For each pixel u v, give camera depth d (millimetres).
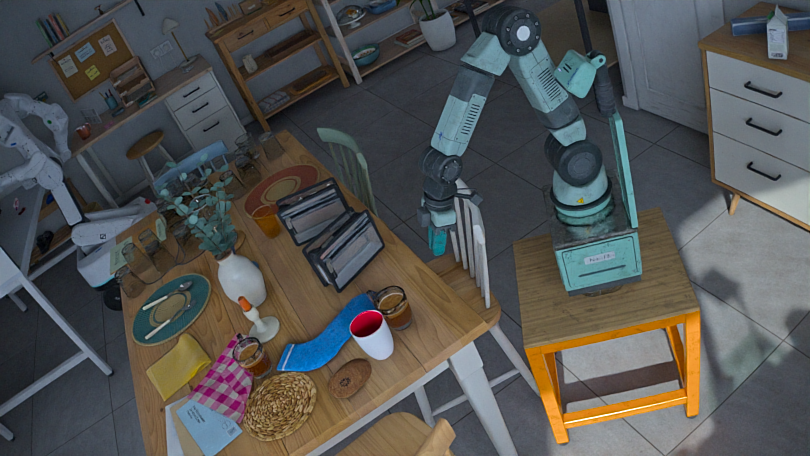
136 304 1939
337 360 1430
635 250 1413
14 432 2826
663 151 2807
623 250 1410
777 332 1849
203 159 1514
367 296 1549
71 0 3818
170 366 1615
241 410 1399
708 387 1808
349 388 1329
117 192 4546
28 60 3829
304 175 2196
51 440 2677
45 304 2589
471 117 1236
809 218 1879
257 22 4187
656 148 2843
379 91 4474
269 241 1944
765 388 1717
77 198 4414
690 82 2670
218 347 1616
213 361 1577
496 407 1610
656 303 1473
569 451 1826
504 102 3696
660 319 1448
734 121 1982
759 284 2028
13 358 3433
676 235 2368
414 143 3676
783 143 1819
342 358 1429
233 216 2162
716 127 2086
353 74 4694
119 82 3953
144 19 4164
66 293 3829
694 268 2204
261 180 2305
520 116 3502
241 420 1359
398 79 4529
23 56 3797
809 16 1723
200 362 1567
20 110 2973
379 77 4691
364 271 1657
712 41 1886
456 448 1980
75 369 3088
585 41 2995
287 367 1446
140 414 1505
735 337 1906
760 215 2273
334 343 1457
